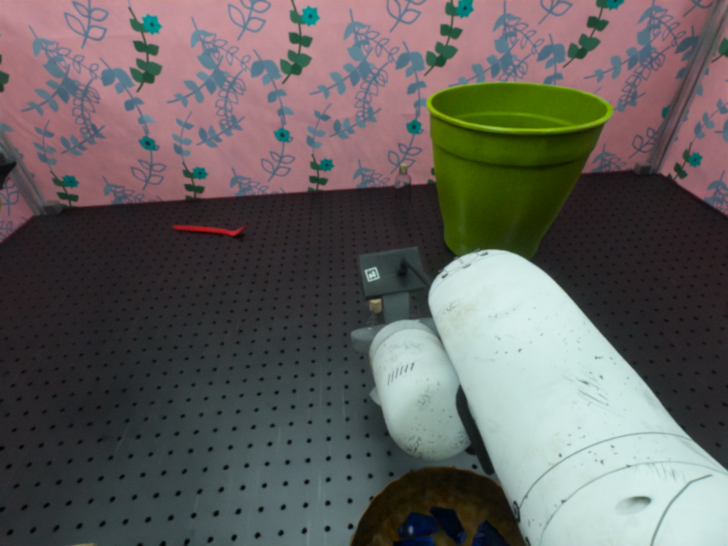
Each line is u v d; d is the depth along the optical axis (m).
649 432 0.153
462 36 0.852
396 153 1.004
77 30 0.797
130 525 0.433
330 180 1.036
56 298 0.746
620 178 1.054
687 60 0.915
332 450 0.492
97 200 1.025
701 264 0.752
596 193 0.990
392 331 0.381
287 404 0.546
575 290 0.708
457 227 0.738
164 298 0.734
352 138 0.972
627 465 0.139
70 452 0.503
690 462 0.138
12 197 0.946
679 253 0.782
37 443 0.514
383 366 0.336
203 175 1.004
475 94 0.783
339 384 0.569
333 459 0.483
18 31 0.791
